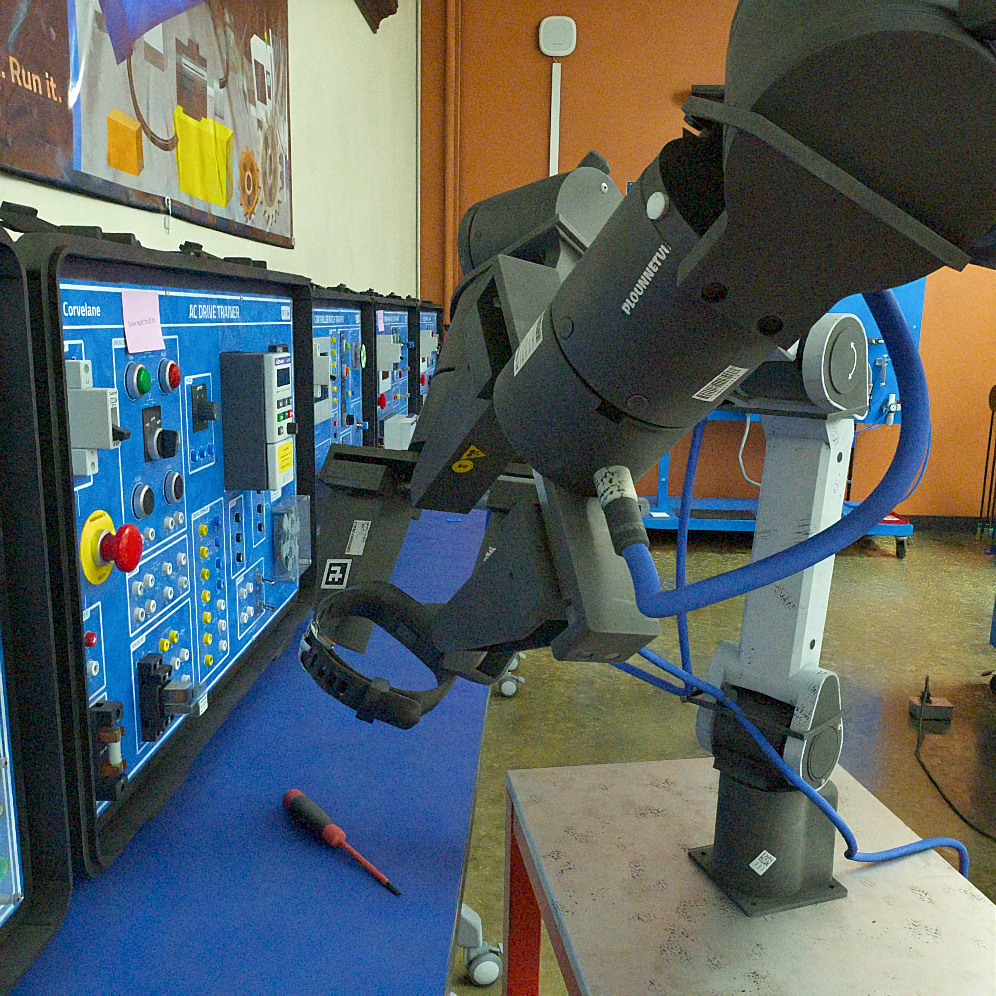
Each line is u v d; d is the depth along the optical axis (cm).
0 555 62.3
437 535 195.4
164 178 171.7
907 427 25.0
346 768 94.7
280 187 249.1
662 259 22.9
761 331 22.4
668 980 62.5
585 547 27.8
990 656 347.3
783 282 21.2
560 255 43.5
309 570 141.5
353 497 45.2
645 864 75.7
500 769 253.4
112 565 78.0
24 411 60.9
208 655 101.3
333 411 186.0
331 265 312.0
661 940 66.5
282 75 246.1
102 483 76.0
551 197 43.7
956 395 538.1
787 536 68.6
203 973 65.0
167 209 173.8
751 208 20.0
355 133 345.6
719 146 25.0
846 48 17.4
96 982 63.9
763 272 21.1
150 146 166.2
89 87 141.8
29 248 62.9
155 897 73.3
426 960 66.7
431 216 524.5
